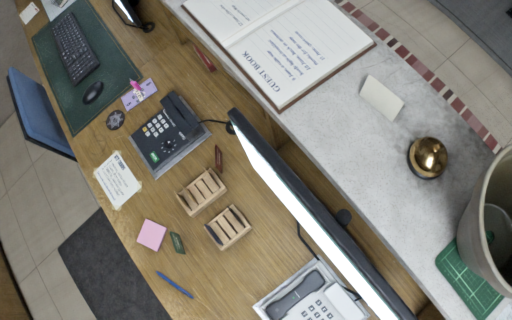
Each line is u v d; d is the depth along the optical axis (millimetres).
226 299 961
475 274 579
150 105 1175
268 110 753
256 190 1042
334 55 740
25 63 2025
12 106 2194
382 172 668
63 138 1272
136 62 1241
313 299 902
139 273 1772
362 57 746
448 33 1966
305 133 710
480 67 1870
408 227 630
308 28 766
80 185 1976
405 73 722
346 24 760
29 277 1848
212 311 955
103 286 1774
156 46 1250
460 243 554
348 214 692
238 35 787
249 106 1124
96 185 1116
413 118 690
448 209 628
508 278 500
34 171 2059
